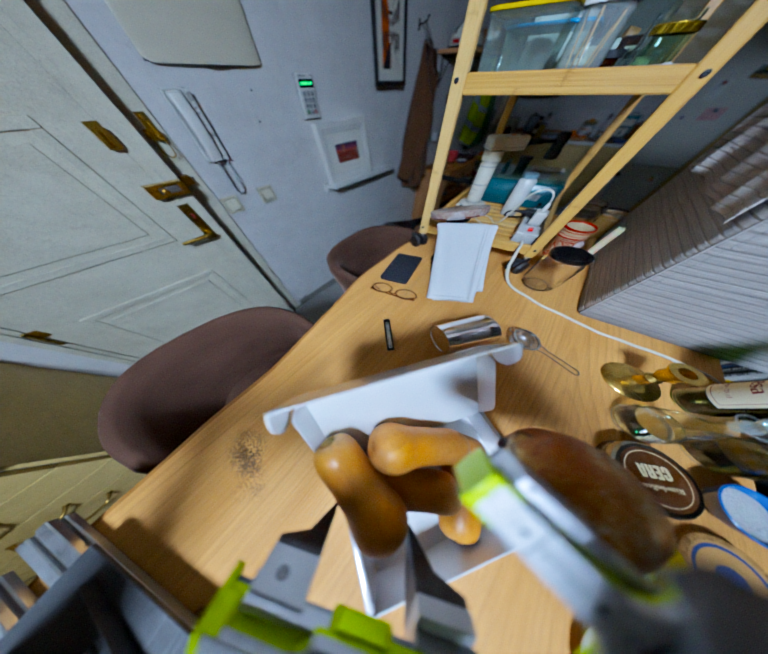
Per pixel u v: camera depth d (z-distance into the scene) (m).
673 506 0.238
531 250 0.514
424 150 1.603
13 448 0.506
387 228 0.865
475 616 0.208
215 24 0.622
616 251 0.505
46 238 0.609
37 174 0.534
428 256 0.643
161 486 0.281
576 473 0.140
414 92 1.319
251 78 0.763
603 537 0.119
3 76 0.437
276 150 0.965
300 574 0.137
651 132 0.293
